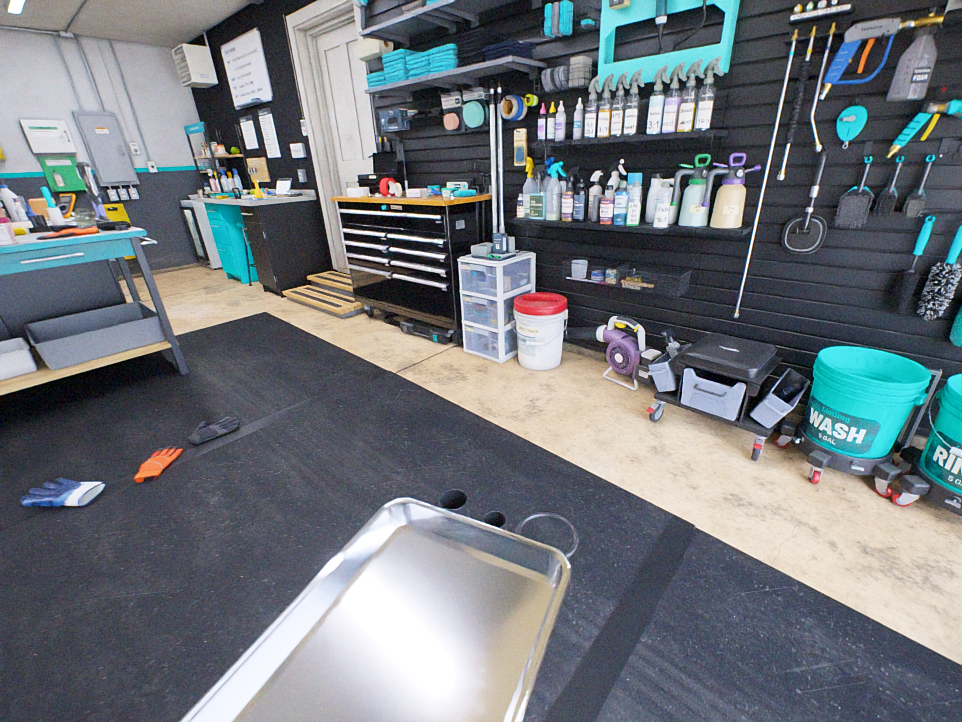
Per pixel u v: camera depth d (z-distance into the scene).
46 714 0.998
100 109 4.694
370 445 1.919
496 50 2.086
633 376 2.268
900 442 1.739
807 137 1.667
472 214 2.615
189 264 5.684
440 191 3.015
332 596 0.596
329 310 3.588
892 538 1.357
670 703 0.972
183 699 1.018
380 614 0.575
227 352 2.974
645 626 1.134
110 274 2.855
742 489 1.583
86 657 1.115
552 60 2.215
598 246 2.401
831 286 1.777
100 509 1.614
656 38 1.895
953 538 1.347
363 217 3.006
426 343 2.988
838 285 1.771
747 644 1.081
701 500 1.541
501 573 0.625
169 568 1.360
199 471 1.799
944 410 1.353
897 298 1.615
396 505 0.712
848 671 1.015
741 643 1.084
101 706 1.010
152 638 1.156
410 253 2.750
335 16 3.261
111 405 2.349
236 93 4.513
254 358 2.860
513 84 2.404
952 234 1.510
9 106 4.210
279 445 1.946
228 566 1.359
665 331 2.036
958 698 0.955
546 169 2.371
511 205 2.692
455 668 0.510
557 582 0.591
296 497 1.634
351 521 1.512
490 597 0.592
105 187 4.883
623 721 0.945
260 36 3.886
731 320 2.089
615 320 2.298
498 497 1.591
